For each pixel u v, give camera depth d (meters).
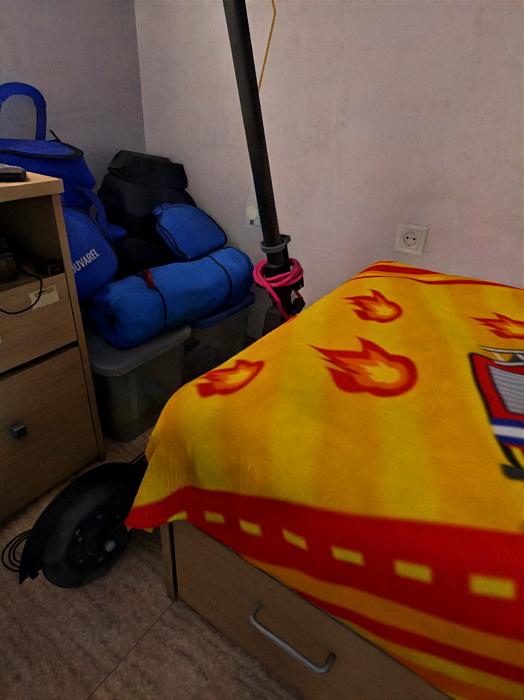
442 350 0.772
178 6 1.359
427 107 1.089
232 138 1.433
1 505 0.996
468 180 1.100
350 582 0.542
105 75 1.439
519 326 0.897
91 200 1.178
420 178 1.161
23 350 0.919
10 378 0.915
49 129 1.347
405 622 0.512
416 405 0.649
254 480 0.581
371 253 1.319
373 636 0.547
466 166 1.091
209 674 0.792
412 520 0.489
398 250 1.259
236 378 0.676
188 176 1.597
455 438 0.579
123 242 1.239
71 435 1.100
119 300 1.114
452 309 0.956
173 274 1.257
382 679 0.594
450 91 1.049
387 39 1.080
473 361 0.738
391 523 0.495
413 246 1.230
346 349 0.784
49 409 1.020
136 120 1.588
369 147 1.203
